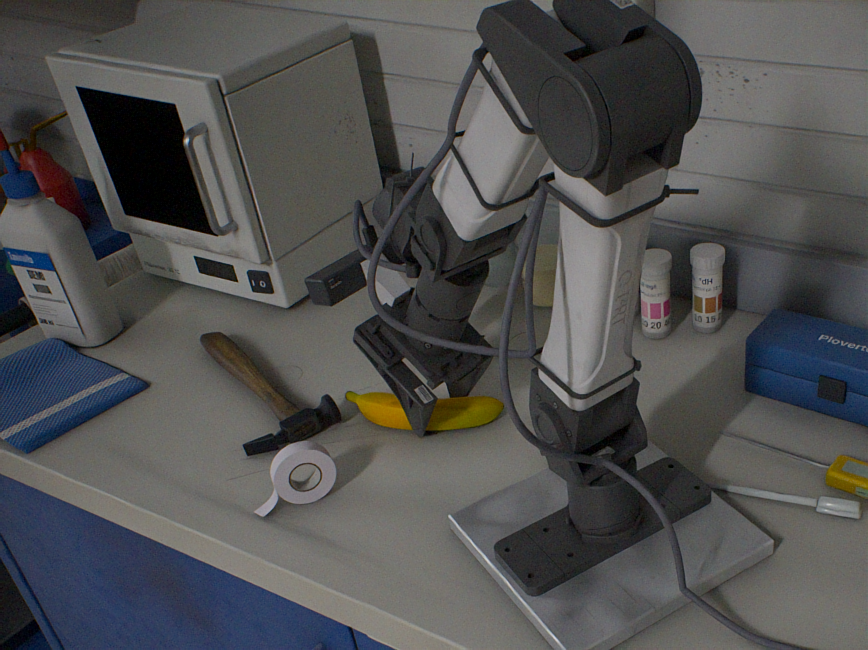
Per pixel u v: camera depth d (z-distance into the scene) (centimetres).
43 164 155.4
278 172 121.1
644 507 89.5
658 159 66.4
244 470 102.6
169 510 98.4
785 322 105.5
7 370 117.8
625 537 86.2
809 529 89.7
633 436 85.4
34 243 116.5
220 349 117.5
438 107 132.3
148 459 105.2
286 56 118.4
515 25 62.0
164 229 127.2
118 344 124.5
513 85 64.3
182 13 131.8
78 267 119.3
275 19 127.4
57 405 113.1
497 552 86.2
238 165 115.9
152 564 112.2
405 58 130.8
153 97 114.9
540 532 87.9
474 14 121.9
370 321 96.7
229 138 114.0
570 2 66.5
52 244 116.3
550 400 80.6
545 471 96.3
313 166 125.8
